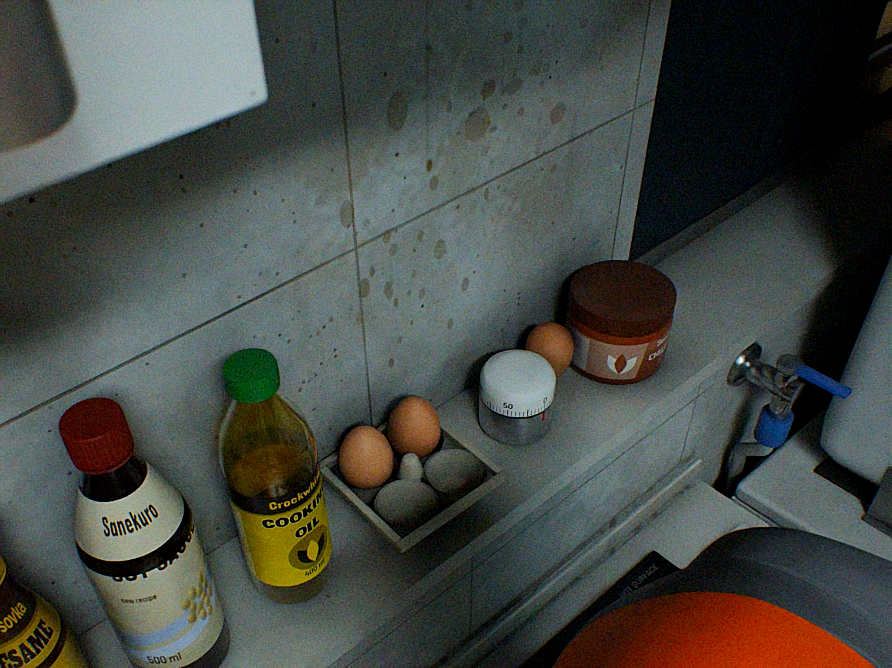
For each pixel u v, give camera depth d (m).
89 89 0.101
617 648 0.264
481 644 0.767
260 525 0.558
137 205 0.470
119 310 0.497
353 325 0.637
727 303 0.855
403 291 0.654
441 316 0.702
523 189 0.687
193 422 0.580
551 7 0.602
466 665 0.769
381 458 0.652
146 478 0.478
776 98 0.903
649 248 0.885
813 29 0.876
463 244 0.673
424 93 0.566
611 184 0.767
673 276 0.892
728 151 0.890
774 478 0.949
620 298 0.746
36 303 0.460
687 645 0.250
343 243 0.587
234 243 0.526
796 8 0.840
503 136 0.639
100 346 0.501
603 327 0.735
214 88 0.112
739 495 0.952
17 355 0.469
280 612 0.621
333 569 0.646
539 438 0.728
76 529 0.489
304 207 0.548
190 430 0.582
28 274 0.449
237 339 0.568
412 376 0.718
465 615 0.737
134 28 0.101
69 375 0.497
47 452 0.515
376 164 0.570
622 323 0.726
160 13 0.102
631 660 0.254
